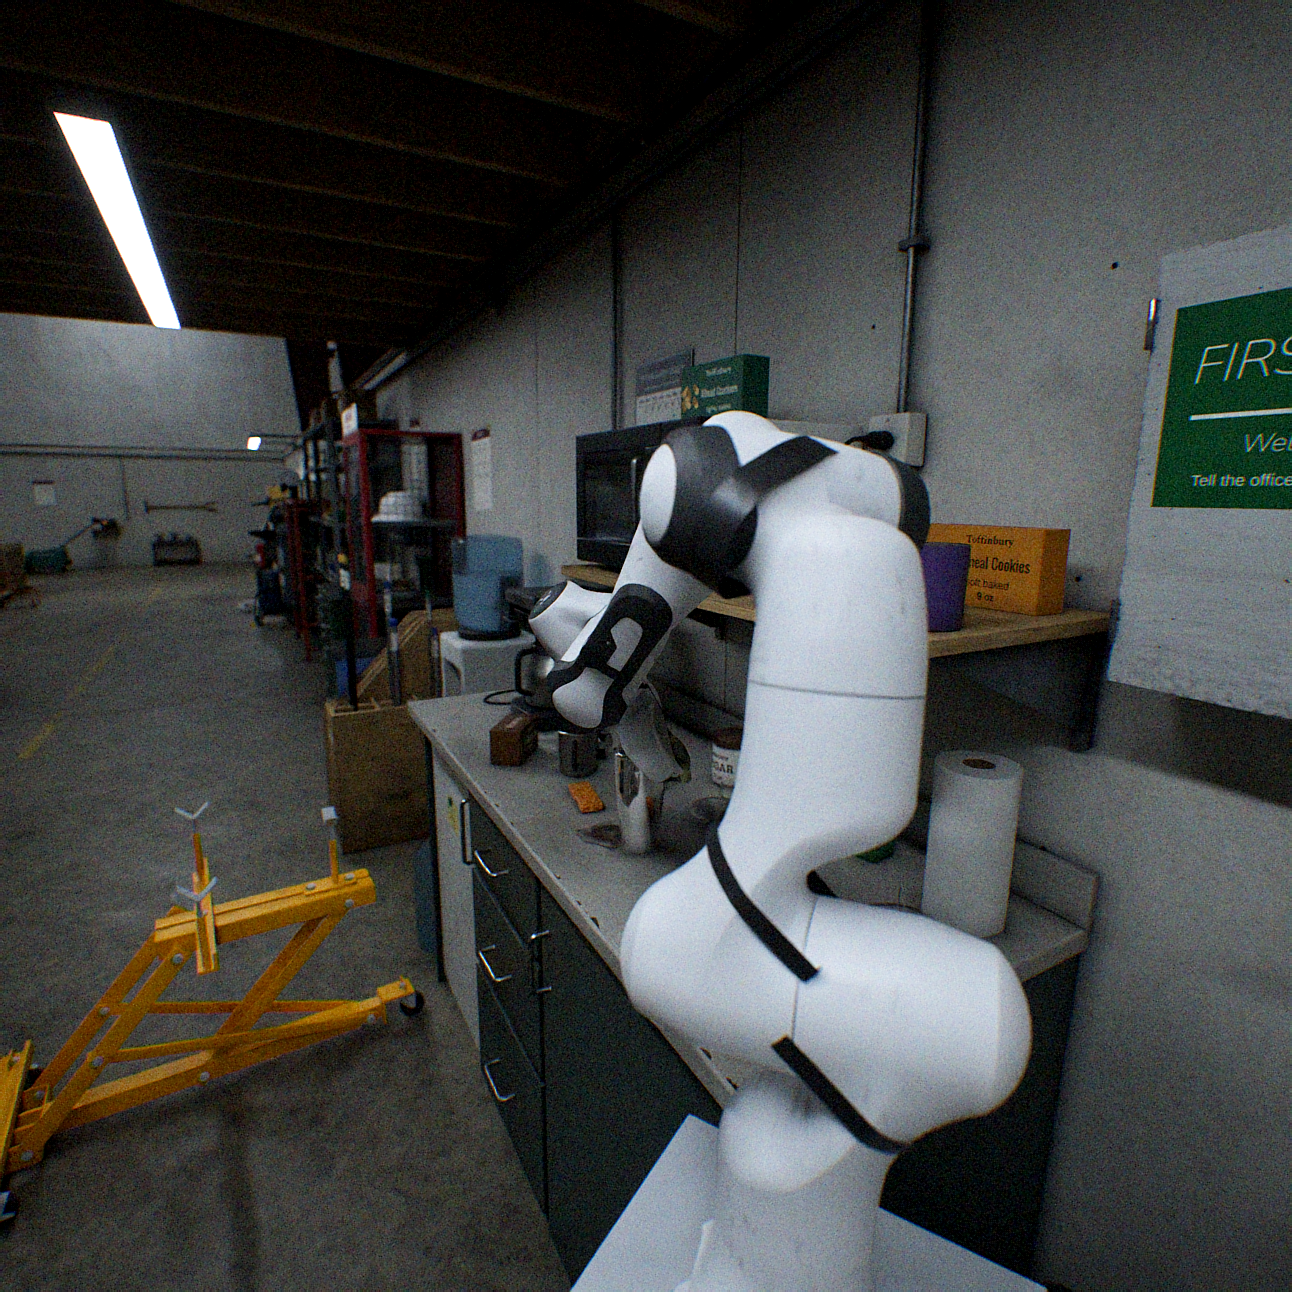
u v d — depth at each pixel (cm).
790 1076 50.1
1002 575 95.4
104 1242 144.6
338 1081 187.2
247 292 343.7
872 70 120.8
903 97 115.9
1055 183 96.2
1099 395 93.9
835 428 122.6
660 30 167.5
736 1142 47.4
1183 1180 92.3
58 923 254.4
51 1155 163.9
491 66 155.2
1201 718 86.7
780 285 145.6
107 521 1439.4
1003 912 98.4
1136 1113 97.1
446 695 286.3
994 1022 39.1
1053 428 99.6
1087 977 101.8
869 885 111.1
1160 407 75.0
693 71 160.5
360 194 218.1
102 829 327.0
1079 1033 103.5
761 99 145.4
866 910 45.5
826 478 48.7
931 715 122.2
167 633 790.3
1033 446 102.4
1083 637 94.8
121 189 198.9
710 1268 49.9
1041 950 95.0
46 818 337.2
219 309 372.9
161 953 169.1
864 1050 40.4
